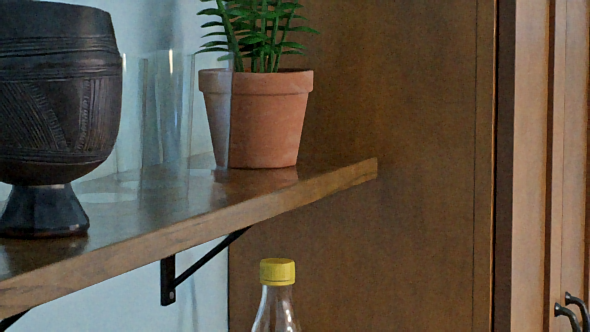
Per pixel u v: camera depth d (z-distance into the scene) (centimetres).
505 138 156.9
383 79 160.3
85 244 100.7
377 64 160.4
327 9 161.8
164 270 152.2
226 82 143.3
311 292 165.7
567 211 189.1
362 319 163.9
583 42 200.5
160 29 150.3
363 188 162.4
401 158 160.5
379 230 162.2
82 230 104.5
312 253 165.2
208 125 162.6
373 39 160.3
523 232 163.1
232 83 143.0
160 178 137.8
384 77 160.3
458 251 159.3
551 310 181.1
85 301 137.4
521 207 161.5
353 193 162.8
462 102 157.5
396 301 162.3
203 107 161.1
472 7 156.1
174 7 153.2
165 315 154.0
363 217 162.7
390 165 161.0
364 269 163.2
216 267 166.2
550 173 178.4
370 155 161.7
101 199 123.3
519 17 156.7
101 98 101.9
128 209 117.4
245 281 168.5
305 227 165.2
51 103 99.6
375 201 162.0
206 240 115.7
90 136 101.7
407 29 158.8
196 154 159.9
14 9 99.4
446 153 158.7
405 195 160.7
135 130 145.8
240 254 168.4
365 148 161.8
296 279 166.2
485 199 157.6
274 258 157.4
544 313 180.4
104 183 134.0
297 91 144.6
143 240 105.1
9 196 104.8
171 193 127.1
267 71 149.6
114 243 101.3
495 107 157.5
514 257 159.0
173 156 154.4
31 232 102.5
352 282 163.9
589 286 208.4
